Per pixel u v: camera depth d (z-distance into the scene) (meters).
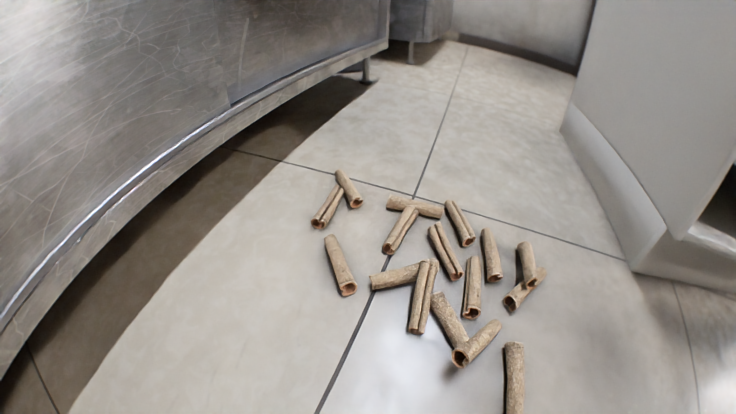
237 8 0.316
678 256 0.286
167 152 0.271
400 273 0.341
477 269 0.344
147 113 0.235
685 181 0.235
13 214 0.110
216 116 0.337
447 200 0.452
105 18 0.144
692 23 0.162
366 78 0.928
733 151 0.134
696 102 0.198
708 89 0.166
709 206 0.288
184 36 0.240
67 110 0.145
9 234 0.106
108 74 0.174
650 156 0.327
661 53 0.263
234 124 0.366
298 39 0.480
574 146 0.650
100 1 0.130
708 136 0.180
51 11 0.090
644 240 0.326
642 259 0.323
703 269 0.270
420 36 1.076
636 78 0.355
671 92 0.255
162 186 0.276
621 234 0.399
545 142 0.685
